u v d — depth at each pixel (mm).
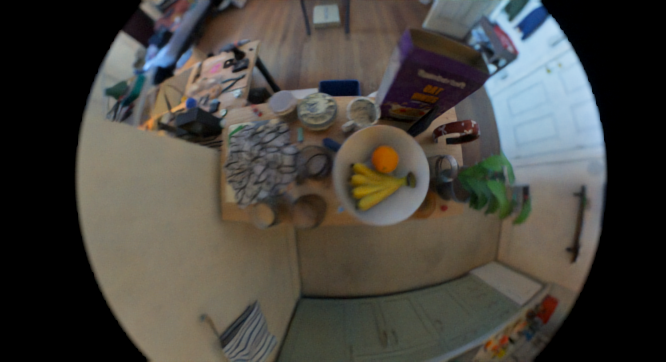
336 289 1321
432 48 206
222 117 593
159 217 214
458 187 367
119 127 103
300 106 392
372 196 386
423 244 1338
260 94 924
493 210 251
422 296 1124
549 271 508
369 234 1343
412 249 1336
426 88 261
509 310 537
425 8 1469
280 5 1464
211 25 1469
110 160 90
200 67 608
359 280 1325
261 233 761
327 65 1406
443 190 405
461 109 1392
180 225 278
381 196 393
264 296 659
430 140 456
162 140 226
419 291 1201
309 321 926
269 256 816
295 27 1435
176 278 219
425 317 846
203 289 300
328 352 633
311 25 1435
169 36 825
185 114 413
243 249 573
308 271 1329
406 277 1325
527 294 541
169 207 249
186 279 251
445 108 323
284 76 1402
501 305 631
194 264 297
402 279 1324
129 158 138
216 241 417
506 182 1295
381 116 434
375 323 891
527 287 610
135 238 137
